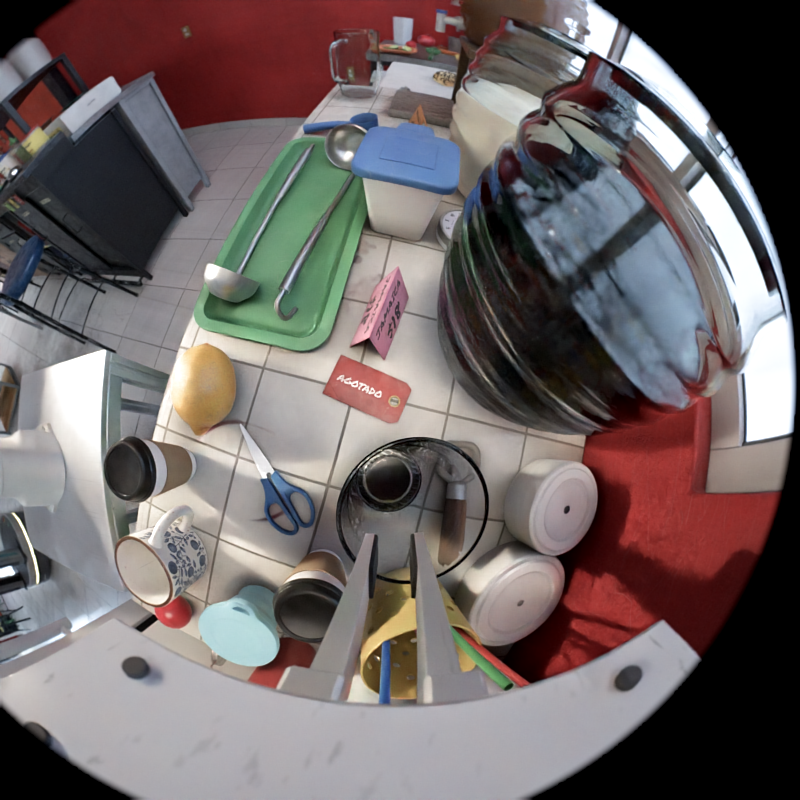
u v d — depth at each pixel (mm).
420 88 489
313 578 187
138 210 1074
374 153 233
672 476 113
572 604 171
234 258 350
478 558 257
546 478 219
